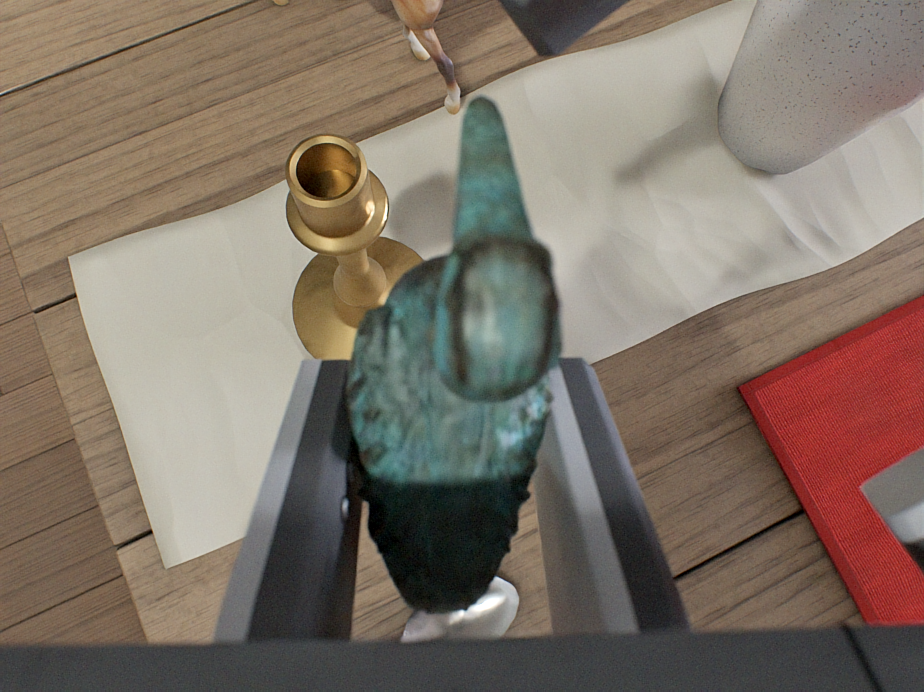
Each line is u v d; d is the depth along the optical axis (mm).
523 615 421
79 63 494
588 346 459
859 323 472
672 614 71
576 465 91
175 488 428
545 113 497
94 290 454
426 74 502
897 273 482
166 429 436
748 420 454
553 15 96
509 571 427
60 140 479
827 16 352
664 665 54
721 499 442
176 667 53
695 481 444
